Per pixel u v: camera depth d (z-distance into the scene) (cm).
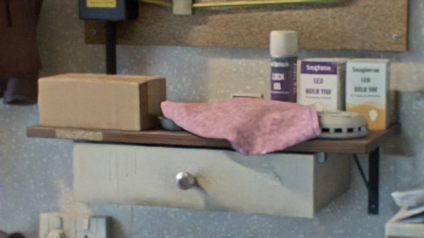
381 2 222.8
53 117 220.7
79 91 218.2
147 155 214.2
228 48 235.9
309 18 227.8
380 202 229.0
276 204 207.0
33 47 237.5
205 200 211.4
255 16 231.4
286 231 236.0
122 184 216.5
